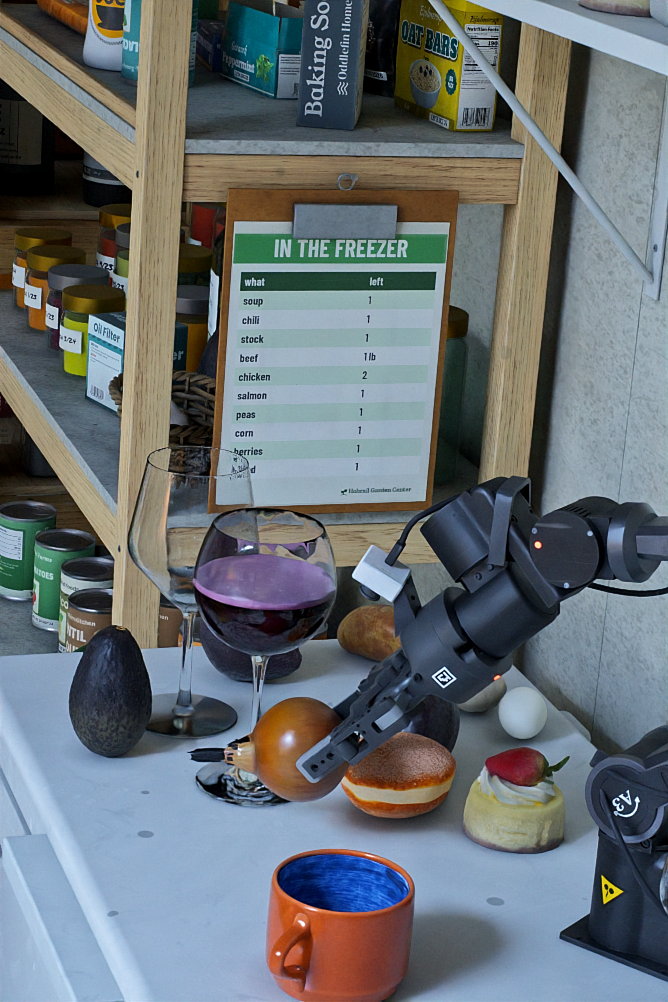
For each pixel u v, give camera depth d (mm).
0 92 3294
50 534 3101
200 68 2652
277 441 2343
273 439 2341
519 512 1773
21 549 3153
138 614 2368
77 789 1972
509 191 2352
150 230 2251
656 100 2209
